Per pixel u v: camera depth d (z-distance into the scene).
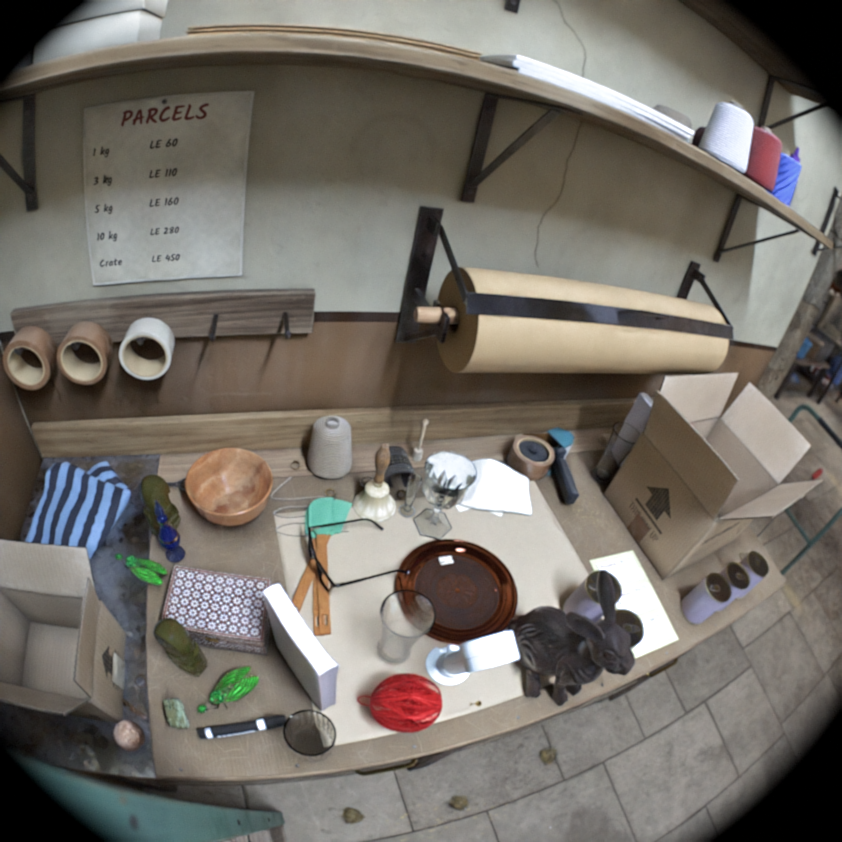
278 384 0.884
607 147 0.711
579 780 1.131
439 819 1.010
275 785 1.024
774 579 0.860
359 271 0.777
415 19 0.502
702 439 0.702
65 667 0.492
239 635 0.581
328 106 0.573
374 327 0.860
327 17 0.473
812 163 0.794
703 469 0.719
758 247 0.962
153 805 0.177
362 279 0.789
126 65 0.295
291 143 0.598
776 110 0.675
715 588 0.727
